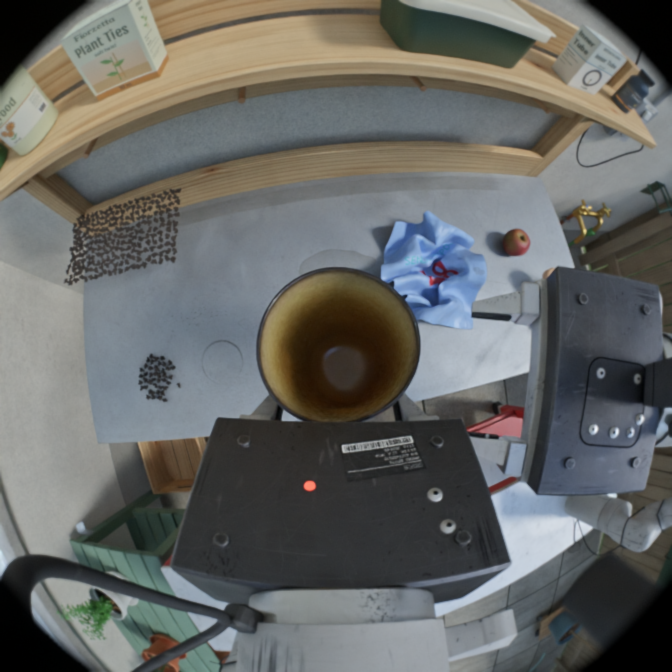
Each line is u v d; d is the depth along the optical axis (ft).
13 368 1.814
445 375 1.885
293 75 0.718
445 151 1.804
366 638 0.182
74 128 0.618
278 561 0.276
